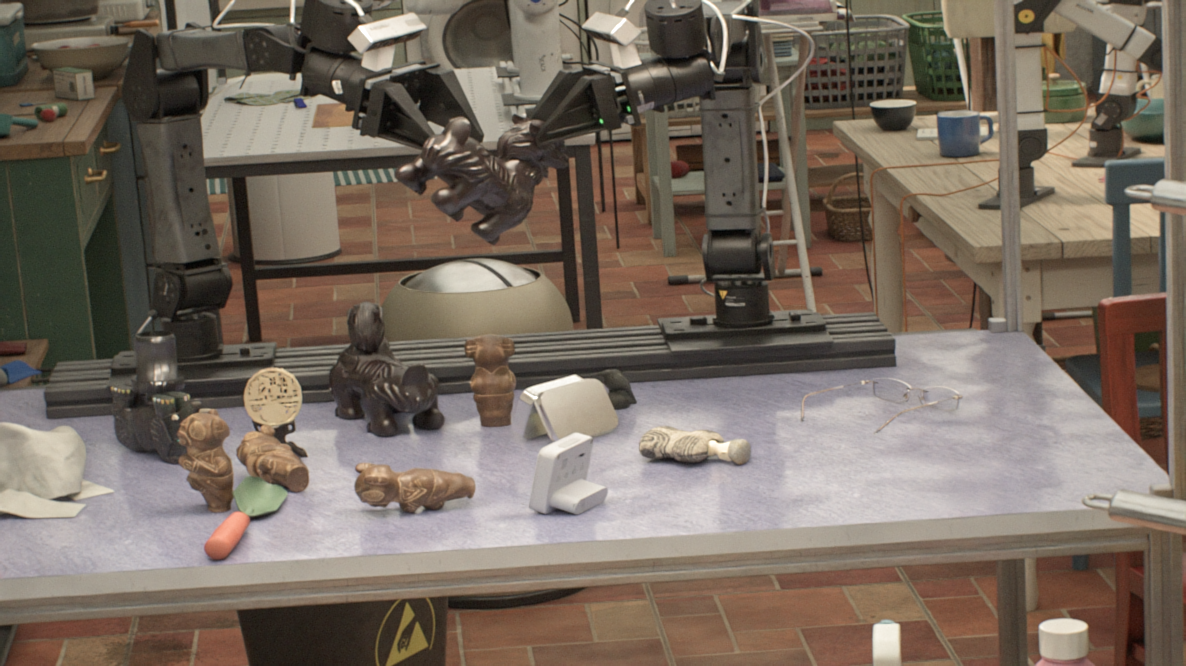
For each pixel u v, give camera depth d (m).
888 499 3.048
